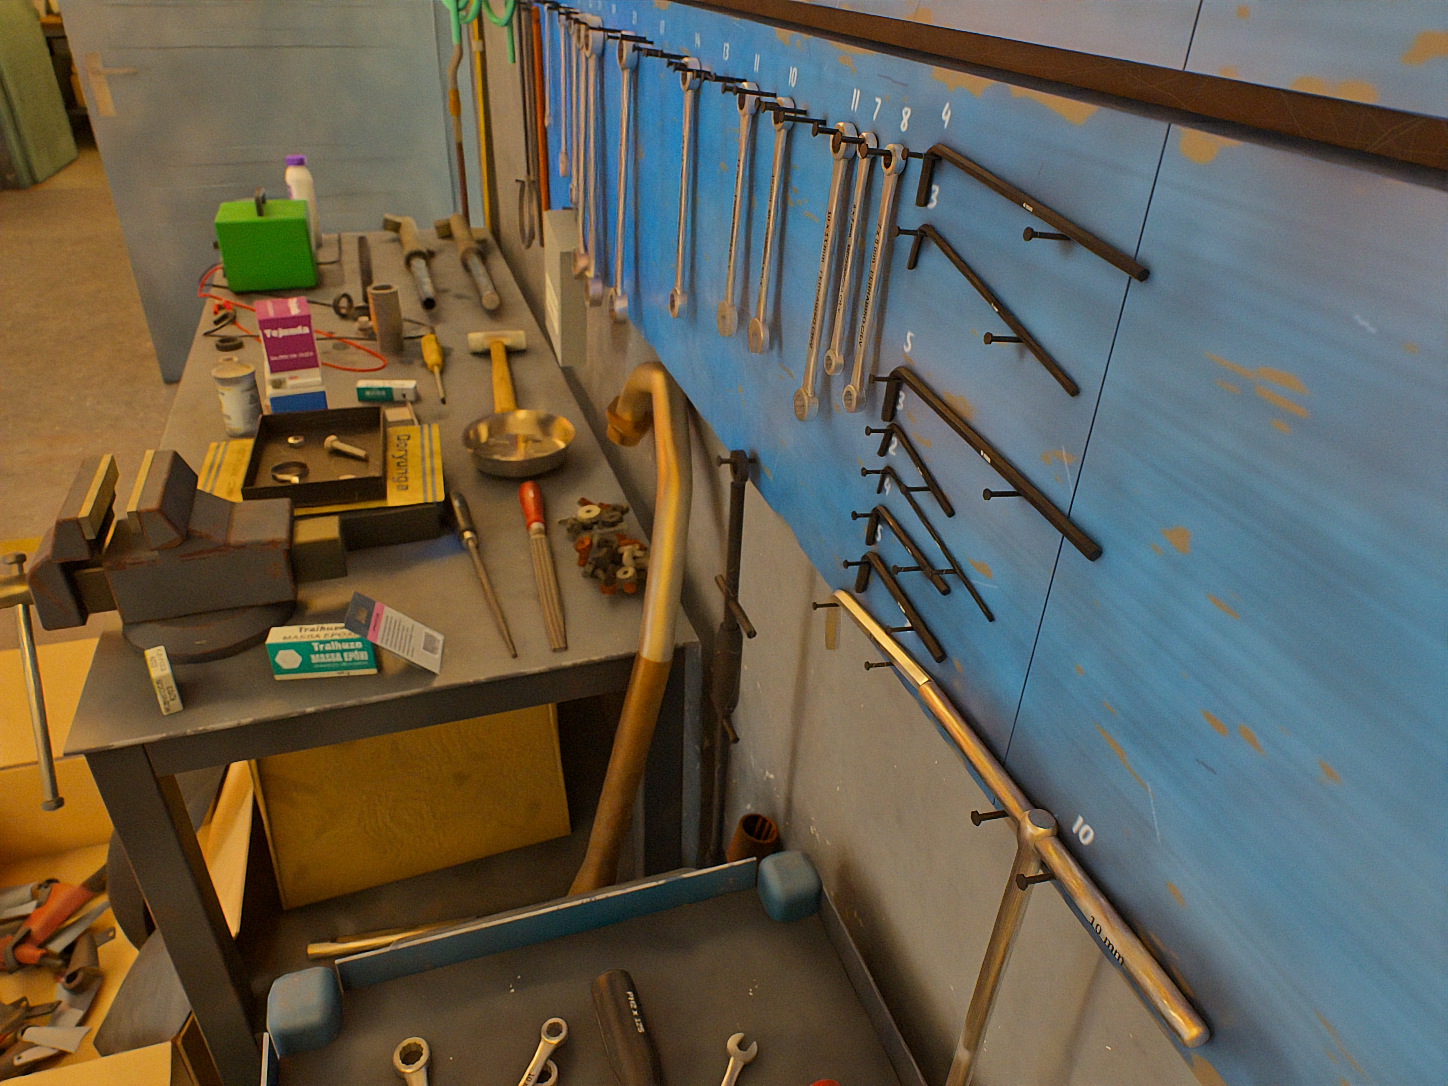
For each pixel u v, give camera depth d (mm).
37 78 6062
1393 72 228
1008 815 420
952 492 443
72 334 3865
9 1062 1294
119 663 946
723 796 855
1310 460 264
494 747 1257
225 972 1050
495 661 966
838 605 569
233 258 1833
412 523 1134
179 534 897
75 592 926
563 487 1269
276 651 914
